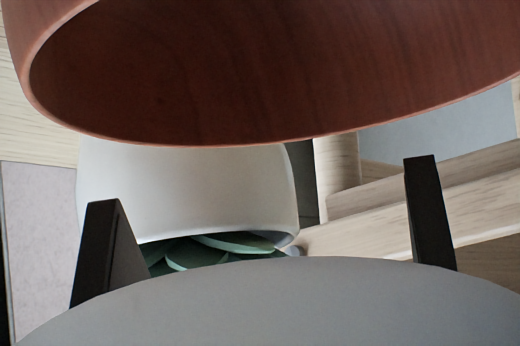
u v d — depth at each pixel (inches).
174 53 9.55
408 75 9.55
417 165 4.79
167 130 9.27
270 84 9.85
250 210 12.80
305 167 53.93
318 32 9.90
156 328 3.59
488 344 3.52
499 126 45.70
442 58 9.35
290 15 9.88
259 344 3.41
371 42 9.77
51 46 8.19
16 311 45.59
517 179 18.45
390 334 3.44
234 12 9.78
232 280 3.72
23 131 15.66
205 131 9.50
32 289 44.90
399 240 19.92
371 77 9.72
